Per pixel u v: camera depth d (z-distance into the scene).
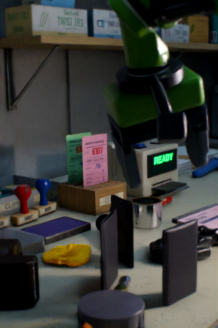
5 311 0.632
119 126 0.515
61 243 0.881
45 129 1.379
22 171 1.330
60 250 0.827
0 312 0.629
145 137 0.523
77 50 1.445
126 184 1.165
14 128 1.294
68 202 1.090
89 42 1.178
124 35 0.490
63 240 0.896
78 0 1.426
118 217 0.777
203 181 1.333
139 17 0.466
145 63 0.494
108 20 1.308
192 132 0.557
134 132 0.517
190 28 1.670
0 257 0.642
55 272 0.754
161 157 1.171
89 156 1.070
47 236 0.879
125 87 0.505
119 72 0.526
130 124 0.512
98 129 1.553
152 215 0.945
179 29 1.574
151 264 0.777
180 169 1.432
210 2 0.382
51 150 1.406
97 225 0.931
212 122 1.953
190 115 0.526
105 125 1.578
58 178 1.411
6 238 0.809
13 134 1.293
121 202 0.763
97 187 1.070
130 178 0.550
